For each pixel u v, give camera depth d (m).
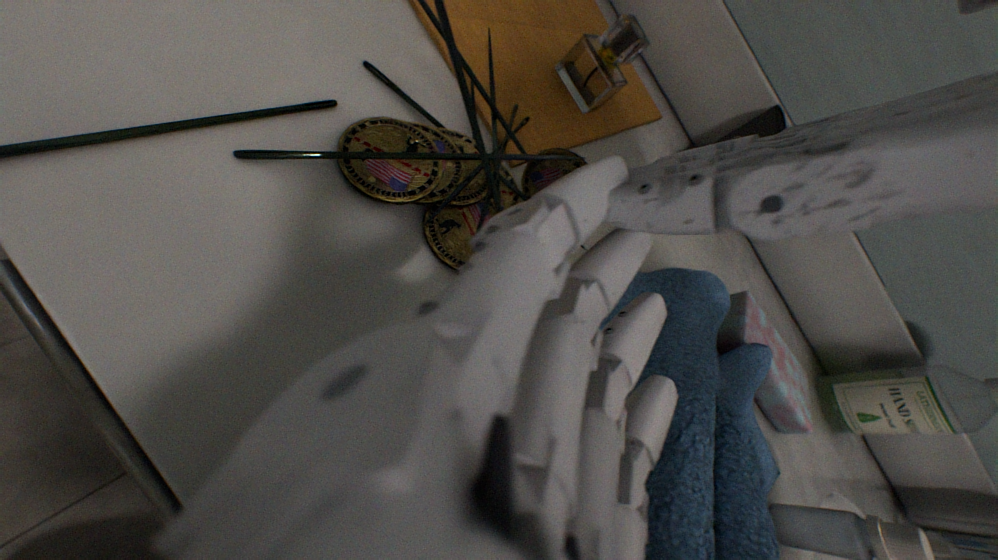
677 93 0.432
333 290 0.126
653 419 0.086
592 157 0.276
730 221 0.060
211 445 0.094
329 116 0.149
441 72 0.202
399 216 0.153
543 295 0.052
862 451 0.447
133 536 0.623
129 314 0.093
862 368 0.435
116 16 0.114
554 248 0.062
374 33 0.180
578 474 0.059
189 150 0.114
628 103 0.351
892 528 0.209
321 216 0.133
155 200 0.104
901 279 0.393
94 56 0.107
